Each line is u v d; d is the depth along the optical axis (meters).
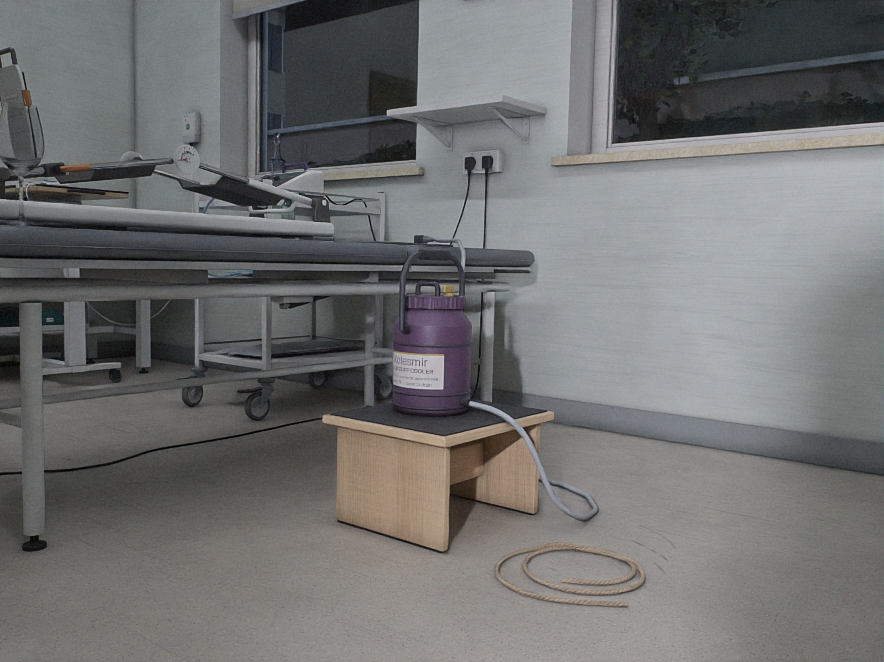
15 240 1.466
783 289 2.460
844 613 1.368
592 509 1.923
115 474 2.137
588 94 2.987
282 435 2.656
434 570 1.519
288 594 1.395
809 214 2.404
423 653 1.195
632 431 2.778
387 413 1.779
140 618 1.290
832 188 2.362
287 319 3.871
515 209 3.043
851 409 2.359
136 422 2.812
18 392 3.367
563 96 2.895
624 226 2.773
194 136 4.201
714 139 2.749
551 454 2.474
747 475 2.273
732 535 1.757
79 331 3.523
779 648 1.236
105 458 2.303
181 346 4.412
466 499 1.981
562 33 2.885
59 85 4.258
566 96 2.887
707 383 2.620
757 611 1.369
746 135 2.682
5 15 4.029
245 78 4.222
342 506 1.776
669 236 2.675
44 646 1.191
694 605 1.387
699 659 1.196
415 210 3.346
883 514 1.935
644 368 2.752
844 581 1.510
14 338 4.166
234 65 4.164
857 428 2.351
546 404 2.986
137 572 1.478
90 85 4.386
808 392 2.430
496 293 3.115
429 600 1.384
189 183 2.182
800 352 2.438
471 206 3.169
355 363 2.621
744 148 2.478
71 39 4.290
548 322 2.978
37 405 1.558
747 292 2.527
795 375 2.450
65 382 3.658
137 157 2.064
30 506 1.565
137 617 1.293
